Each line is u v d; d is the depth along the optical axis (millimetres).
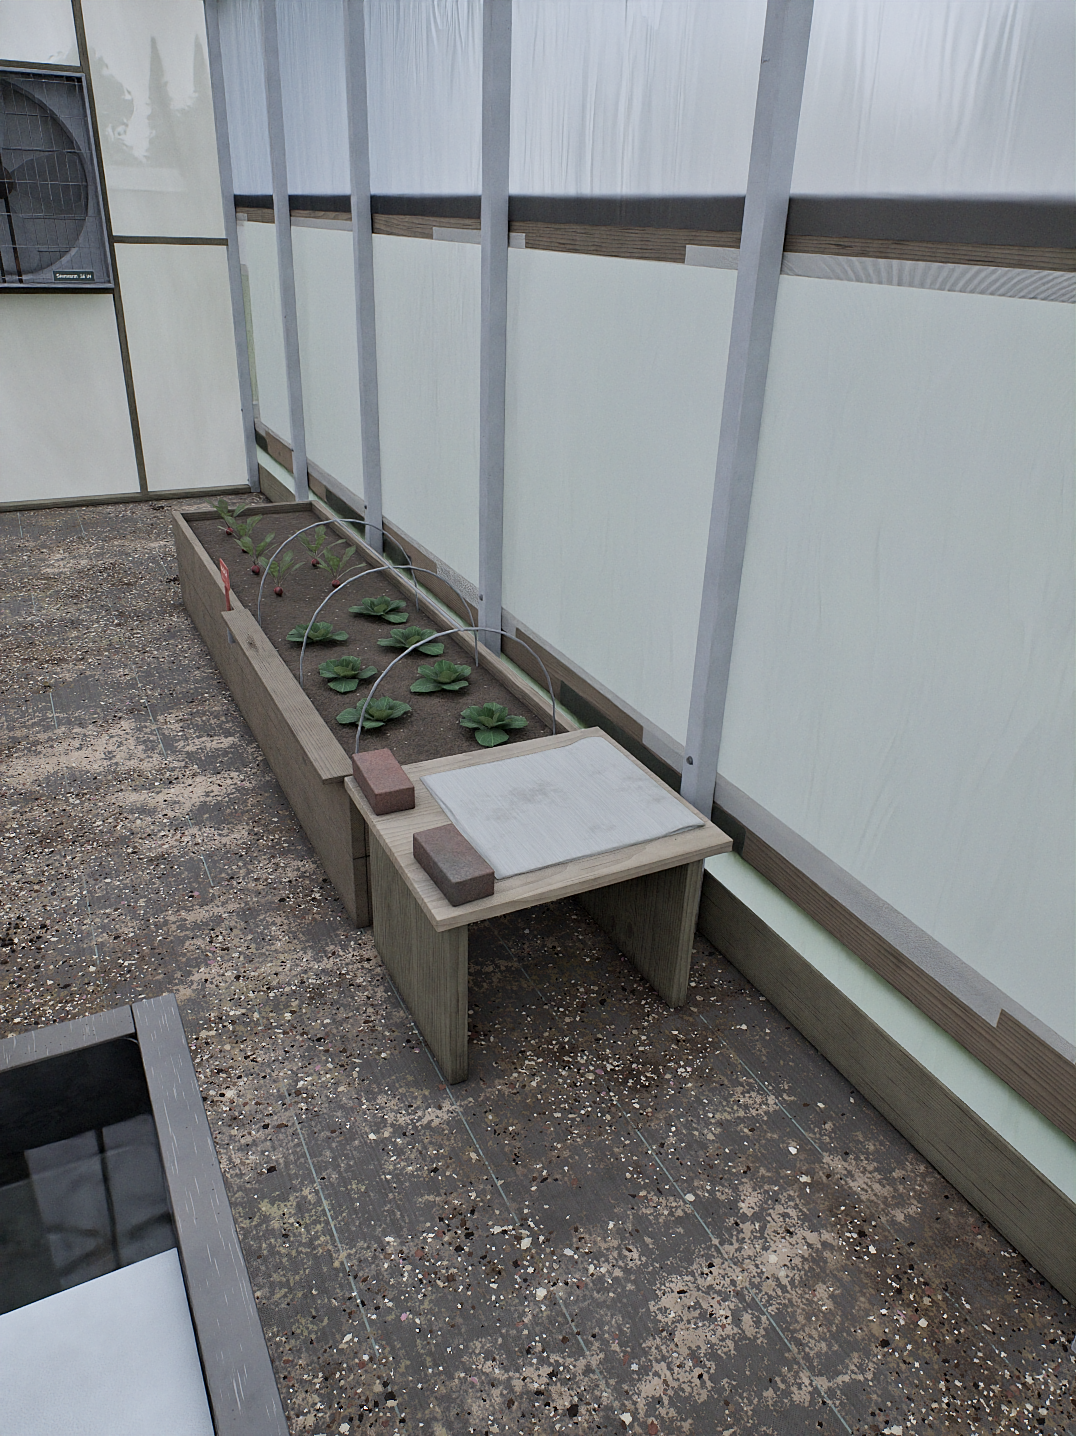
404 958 2281
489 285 2918
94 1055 1104
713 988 2428
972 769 1727
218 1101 2071
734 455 2055
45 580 4848
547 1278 1751
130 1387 805
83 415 5929
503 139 2769
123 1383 808
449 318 3361
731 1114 2087
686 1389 1592
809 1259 1800
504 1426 1535
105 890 2690
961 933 1813
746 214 1898
